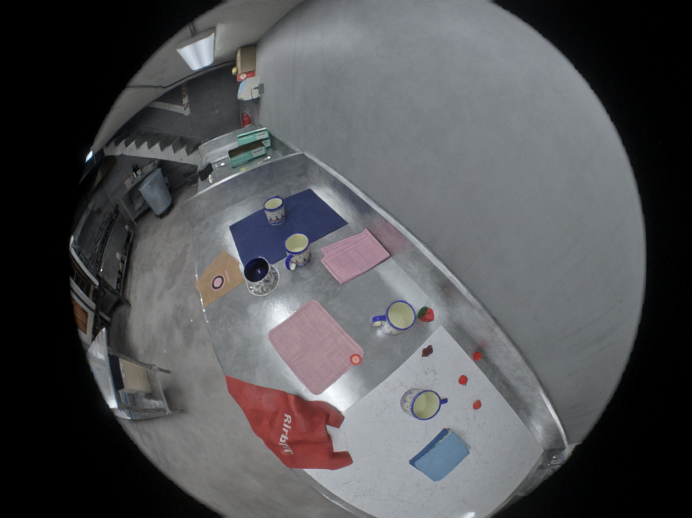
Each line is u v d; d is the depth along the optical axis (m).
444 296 0.575
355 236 0.774
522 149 0.207
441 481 0.213
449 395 0.437
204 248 0.648
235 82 1.721
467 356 0.520
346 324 0.563
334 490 0.207
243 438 0.711
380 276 0.681
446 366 0.499
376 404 0.420
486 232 0.380
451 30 0.109
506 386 0.429
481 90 0.195
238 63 0.735
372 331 0.558
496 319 0.444
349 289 0.636
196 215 0.686
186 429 0.509
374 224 0.720
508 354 0.401
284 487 0.469
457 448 0.295
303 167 0.978
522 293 0.340
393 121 0.426
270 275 0.589
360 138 0.567
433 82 0.262
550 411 0.203
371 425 0.378
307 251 0.615
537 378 0.306
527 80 0.093
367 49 0.291
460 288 0.505
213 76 1.262
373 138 0.522
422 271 0.616
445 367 0.497
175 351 0.951
